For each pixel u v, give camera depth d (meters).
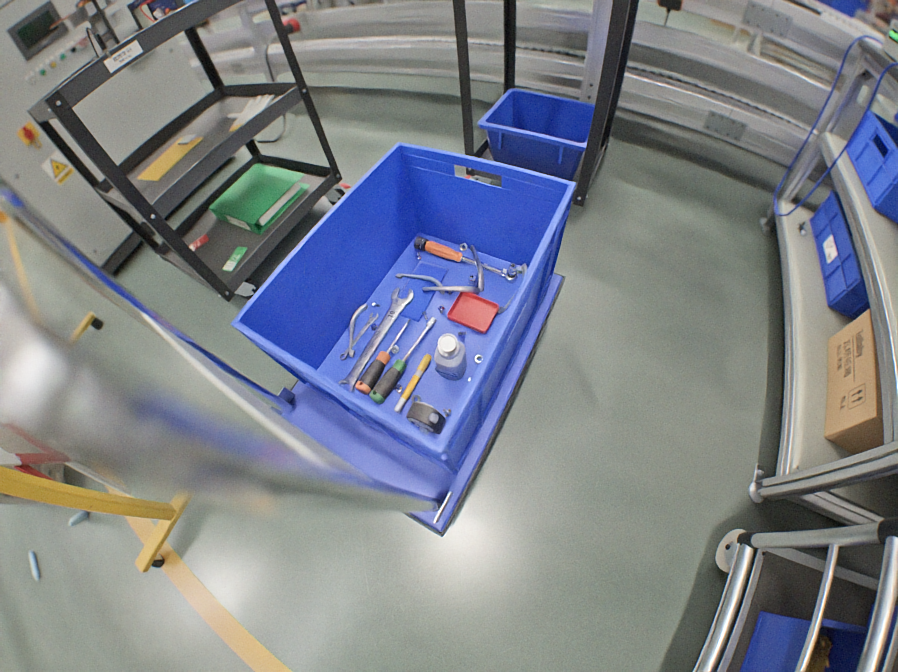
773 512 0.591
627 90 1.104
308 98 0.931
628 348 0.864
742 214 1.053
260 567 0.699
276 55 1.766
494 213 0.729
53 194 0.945
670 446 0.723
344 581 0.672
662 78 1.072
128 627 0.611
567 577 0.624
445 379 0.702
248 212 1.106
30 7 0.530
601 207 1.135
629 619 0.556
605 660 0.521
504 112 1.087
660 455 0.718
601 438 0.761
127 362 1.067
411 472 0.629
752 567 0.455
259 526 0.750
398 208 0.797
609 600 0.584
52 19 0.627
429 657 0.575
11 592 0.622
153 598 0.658
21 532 0.748
